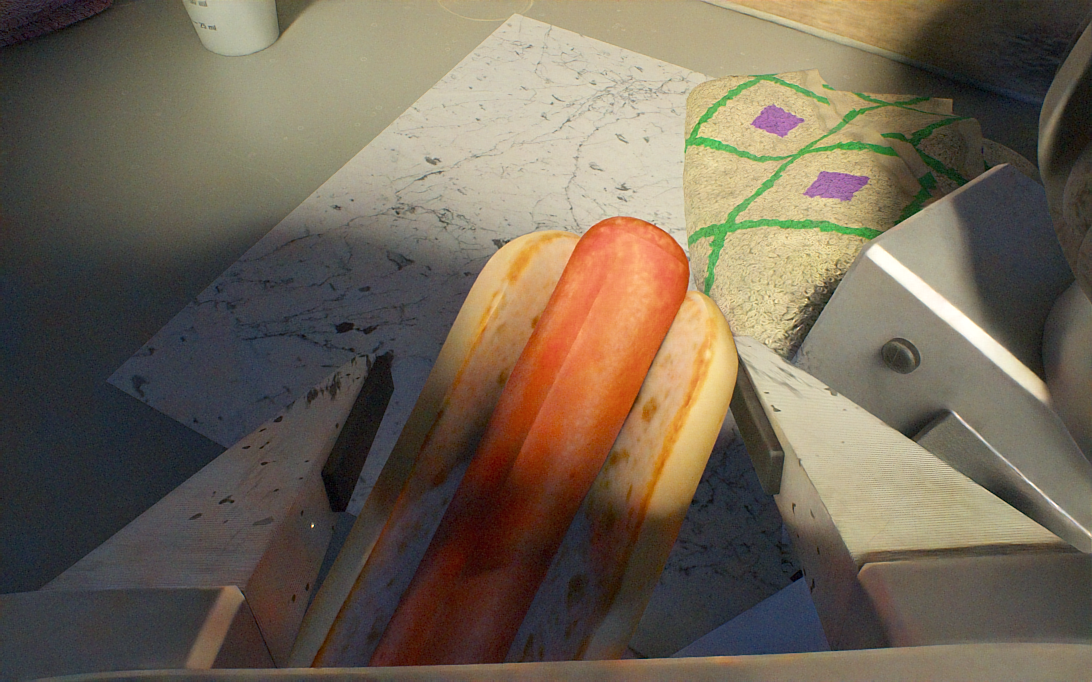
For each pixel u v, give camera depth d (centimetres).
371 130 34.6
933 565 6.3
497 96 37.1
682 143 35.8
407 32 40.7
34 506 21.4
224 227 29.6
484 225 30.8
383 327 26.8
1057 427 9.0
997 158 30.9
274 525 7.8
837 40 43.9
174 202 30.4
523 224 31.1
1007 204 11.2
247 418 23.8
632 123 36.6
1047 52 39.6
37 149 31.8
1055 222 7.0
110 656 6.0
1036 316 9.8
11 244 28.1
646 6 45.1
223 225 29.7
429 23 41.6
